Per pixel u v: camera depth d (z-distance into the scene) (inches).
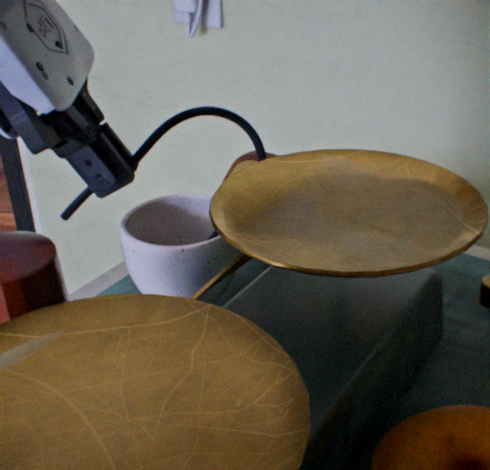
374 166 19.36
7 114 17.00
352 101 36.13
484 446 14.77
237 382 11.90
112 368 12.32
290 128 39.06
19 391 11.87
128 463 10.43
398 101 34.66
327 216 16.94
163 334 13.12
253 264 24.00
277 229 16.46
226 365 12.29
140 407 11.45
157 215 22.49
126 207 50.04
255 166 19.06
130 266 20.55
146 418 11.23
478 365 19.14
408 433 14.78
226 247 20.21
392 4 32.82
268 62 38.10
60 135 17.87
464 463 14.93
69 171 52.12
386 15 33.21
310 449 13.53
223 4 38.23
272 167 19.21
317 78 36.76
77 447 10.74
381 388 16.34
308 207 17.38
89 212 52.77
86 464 10.44
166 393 11.72
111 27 43.70
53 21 18.25
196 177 44.81
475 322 20.81
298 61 37.00
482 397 18.07
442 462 14.52
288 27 36.50
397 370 17.06
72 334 13.20
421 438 14.65
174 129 44.19
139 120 45.66
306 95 37.57
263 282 17.90
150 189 47.79
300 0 35.47
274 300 17.19
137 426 11.08
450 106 33.24
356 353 15.35
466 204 17.08
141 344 12.88
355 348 15.50
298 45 36.60
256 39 37.93
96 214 52.38
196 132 43.22
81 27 45.21
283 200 17.75
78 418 11.28
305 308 16.86
